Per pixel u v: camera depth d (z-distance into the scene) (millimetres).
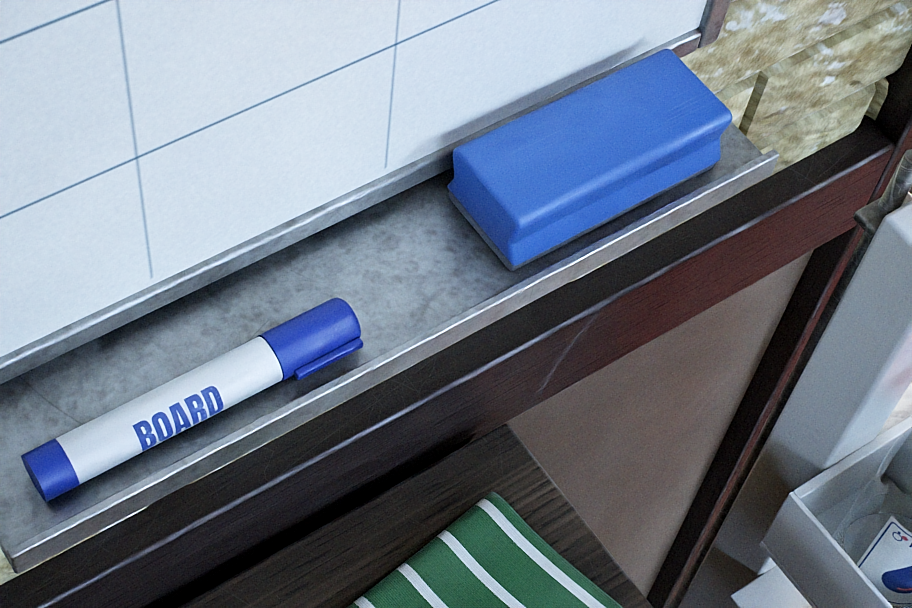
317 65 533
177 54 486
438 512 802
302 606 768
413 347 582
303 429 765
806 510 839
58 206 508
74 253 532
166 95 498
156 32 473
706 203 642
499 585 773
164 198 539
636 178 620
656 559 1396
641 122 617
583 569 792
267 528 783
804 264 1027
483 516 790
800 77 803
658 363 1005
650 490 1216
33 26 441
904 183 720
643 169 613
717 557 1009
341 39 530
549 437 989
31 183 492
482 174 596
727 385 1128
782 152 864
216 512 737
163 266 569
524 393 850
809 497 854
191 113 512
